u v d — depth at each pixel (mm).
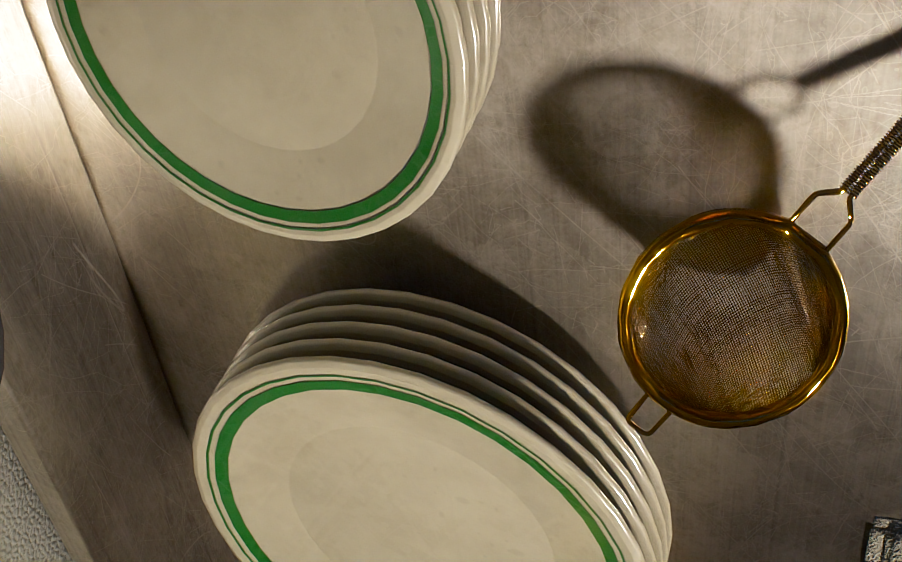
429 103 387
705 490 546
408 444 520
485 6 382
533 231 479
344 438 535
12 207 510
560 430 475
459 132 387
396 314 497
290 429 541
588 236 469
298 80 409
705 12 386
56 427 560
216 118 437
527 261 491
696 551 579
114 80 435
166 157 450
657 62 405
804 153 408
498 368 480
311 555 614
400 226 505
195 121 440
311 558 615
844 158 403
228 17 402
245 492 588
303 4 387
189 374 642
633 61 409
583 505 485
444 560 572
